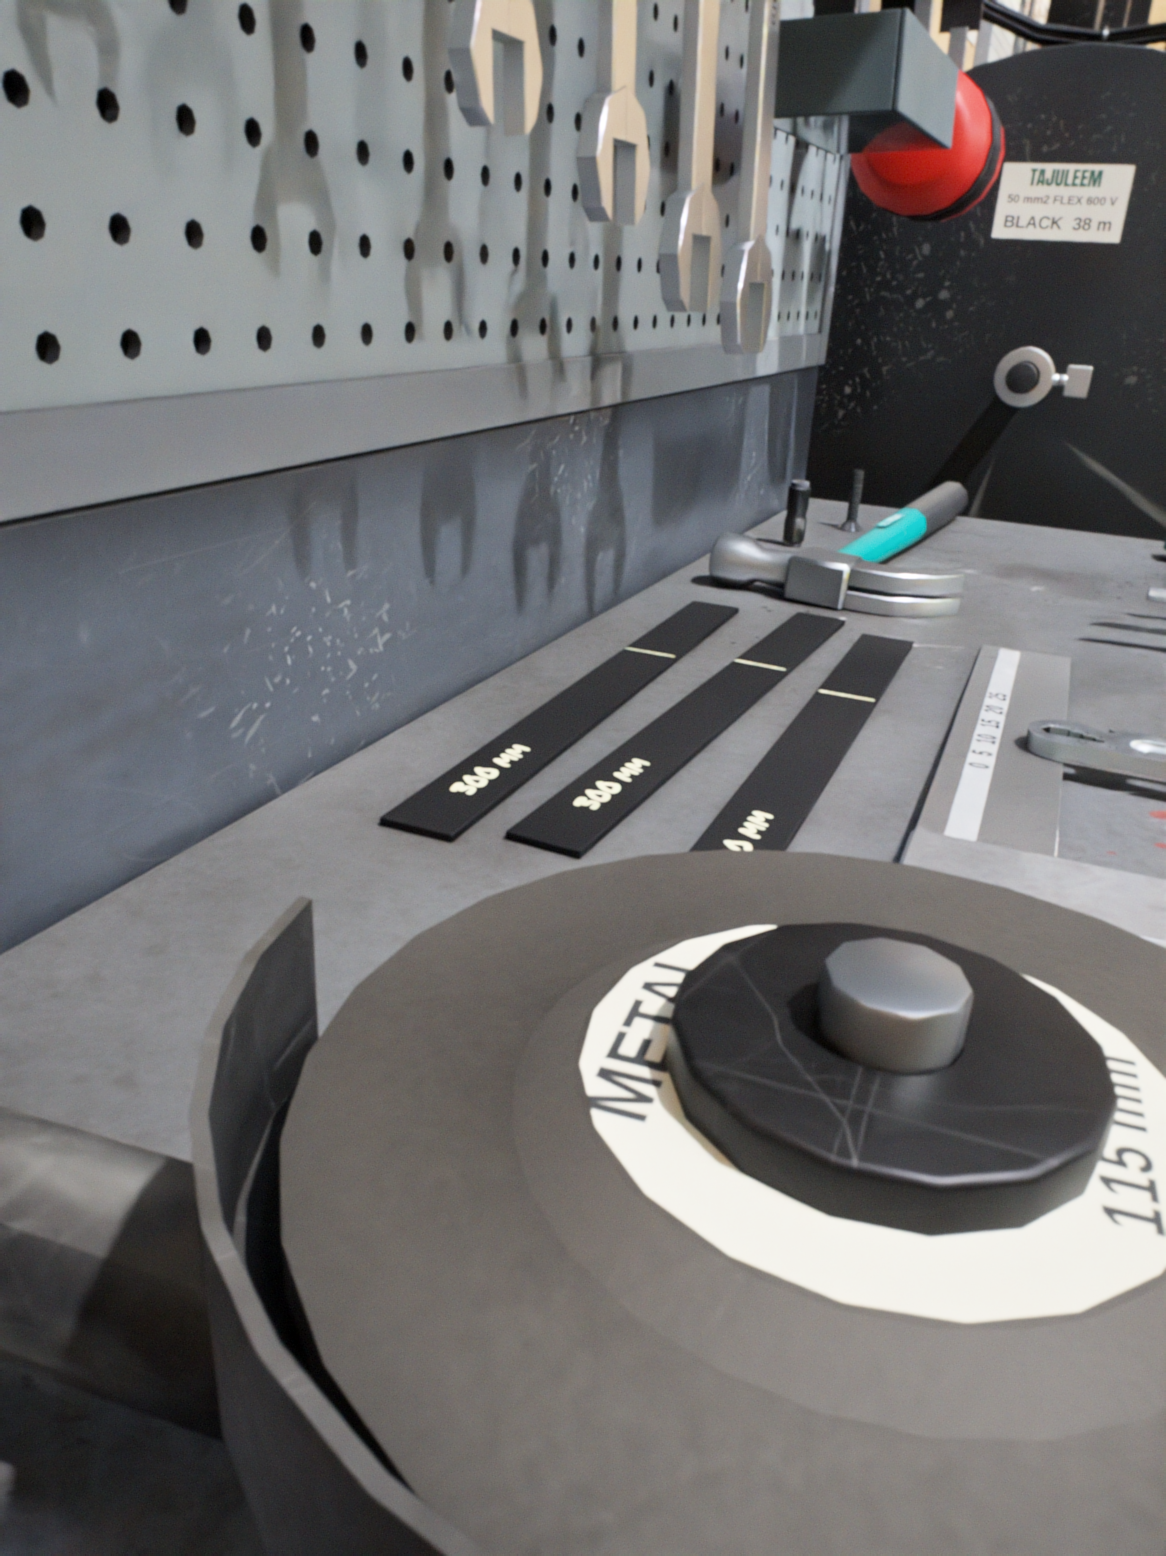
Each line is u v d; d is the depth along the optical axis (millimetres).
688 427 657
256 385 325
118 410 279
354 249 352
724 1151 104
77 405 270
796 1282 92
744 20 603
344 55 330
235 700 347
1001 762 411
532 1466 81
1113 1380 88
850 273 945
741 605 615
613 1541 76
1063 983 141
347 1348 89
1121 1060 120
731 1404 86
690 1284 93
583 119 338
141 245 279
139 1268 142
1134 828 381
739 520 786
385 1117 113
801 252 785
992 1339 88
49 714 284
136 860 322
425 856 338
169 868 324
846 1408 86
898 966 112
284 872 325
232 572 334
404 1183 105
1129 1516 80
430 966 137
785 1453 83
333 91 329
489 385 437
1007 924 153
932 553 761
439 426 411
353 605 392
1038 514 949
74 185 258
